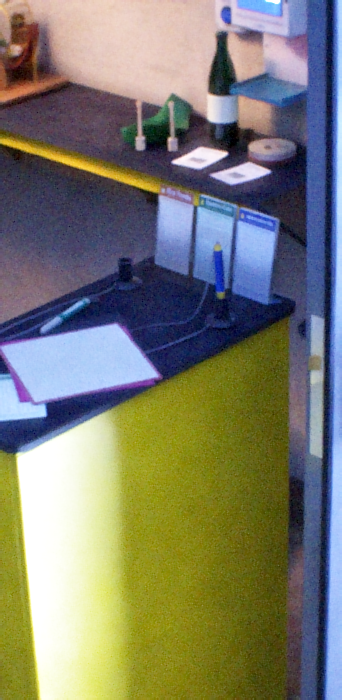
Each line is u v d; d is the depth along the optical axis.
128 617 2.680
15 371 2.541
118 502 2.568
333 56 2.167
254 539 2.886
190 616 2.813
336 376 2.414
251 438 2.783
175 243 2.854
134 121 3.658
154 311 2.732
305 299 3.648
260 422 2.788
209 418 2.677
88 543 2.543
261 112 3.534
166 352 2.594
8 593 2.520
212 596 2.843
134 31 3.727
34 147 3.696
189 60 3.634
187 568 2.761
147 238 3.961
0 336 2.667
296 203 3.559
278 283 3.691
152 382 2.500
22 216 4.291
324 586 2.574
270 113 3.516
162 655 2.787
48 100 3.823
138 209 3.946
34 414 2.424
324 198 2.279
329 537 2.535
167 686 2.828
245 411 2.746
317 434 2.464
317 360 2.400
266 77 3.430
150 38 3.698
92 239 4.115
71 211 4.135
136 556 2.645
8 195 4.302
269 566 2.950
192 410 2.636
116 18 3.754
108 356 2.578
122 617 2.668
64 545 2.502
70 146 3.572
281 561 2.974
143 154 3.458
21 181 4.240
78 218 4.125
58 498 2.457
